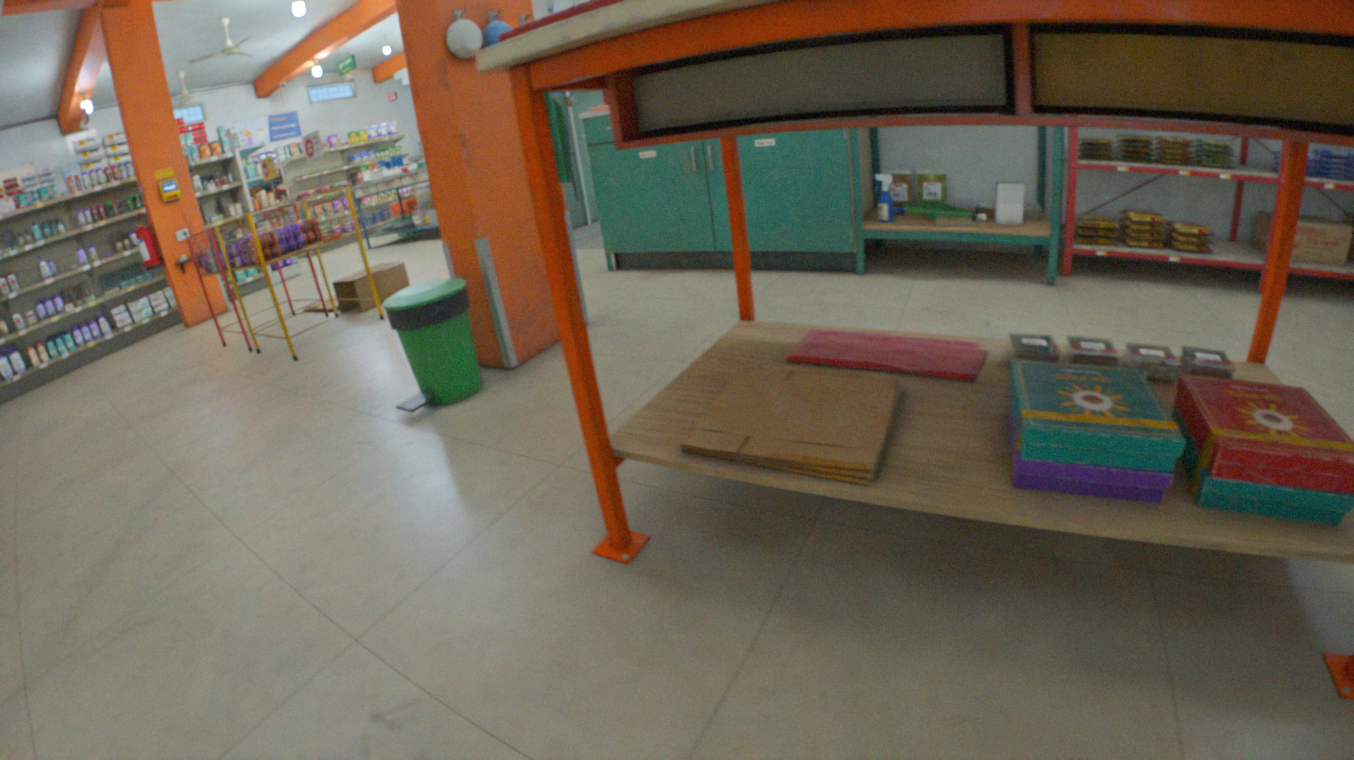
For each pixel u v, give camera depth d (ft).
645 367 5.719
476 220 5.469
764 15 1.647
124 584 3.159
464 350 5.480
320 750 2.040
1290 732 1.301
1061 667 1.971
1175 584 2.150
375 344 8.013
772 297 7.281
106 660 2.450
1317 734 1.239
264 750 2.011
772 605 2.696
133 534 3.799
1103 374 2.310
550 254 2.522
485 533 3.538
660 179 8.609
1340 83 1.176
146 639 2.647
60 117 16.510
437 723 2.207
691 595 2.844
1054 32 2.104
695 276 8.763
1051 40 1.730
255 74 24.202
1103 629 2.073
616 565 3.134
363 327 9.136
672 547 3.218
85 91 13.959
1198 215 6.241
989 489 2.225
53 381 11.039
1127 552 2.437
